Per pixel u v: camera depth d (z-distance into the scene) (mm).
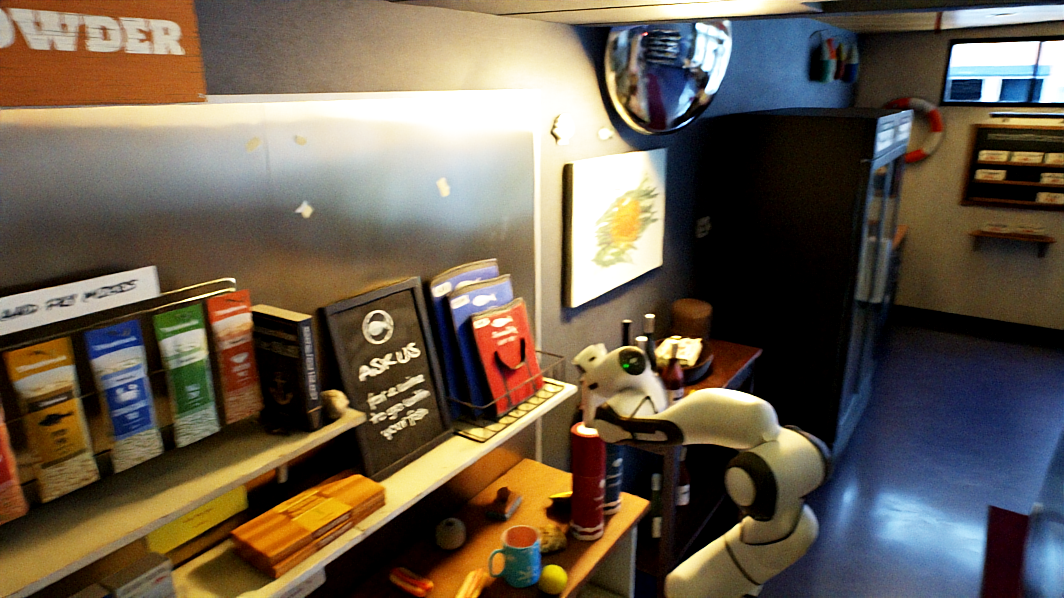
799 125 3350
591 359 1654
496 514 2044
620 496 2163
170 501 1128
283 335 1312
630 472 3216
